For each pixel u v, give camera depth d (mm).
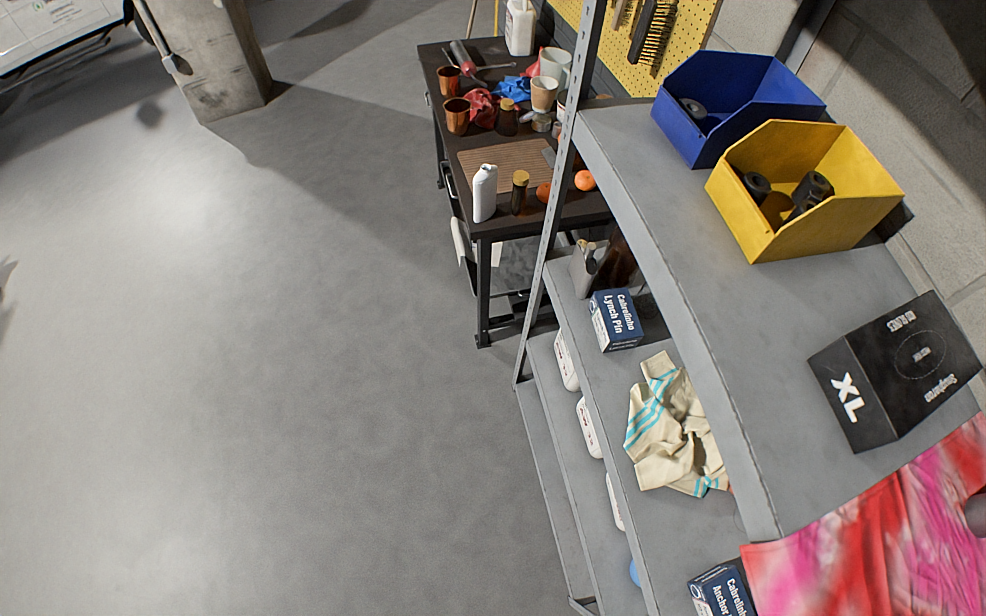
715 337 426
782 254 464
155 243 2293
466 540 1561
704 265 471
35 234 2408
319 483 1657
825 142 470
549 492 1557
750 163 497
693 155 536
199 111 2780
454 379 1883
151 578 1409
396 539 1559
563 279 961
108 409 1771
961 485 326
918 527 311
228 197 2456
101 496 1559
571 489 1146
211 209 2411
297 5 4043
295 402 1824
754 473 362
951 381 324
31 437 1666
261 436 1744
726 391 399
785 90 528
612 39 1135
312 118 2828
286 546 1526
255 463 1686
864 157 428
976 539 294
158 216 2408
